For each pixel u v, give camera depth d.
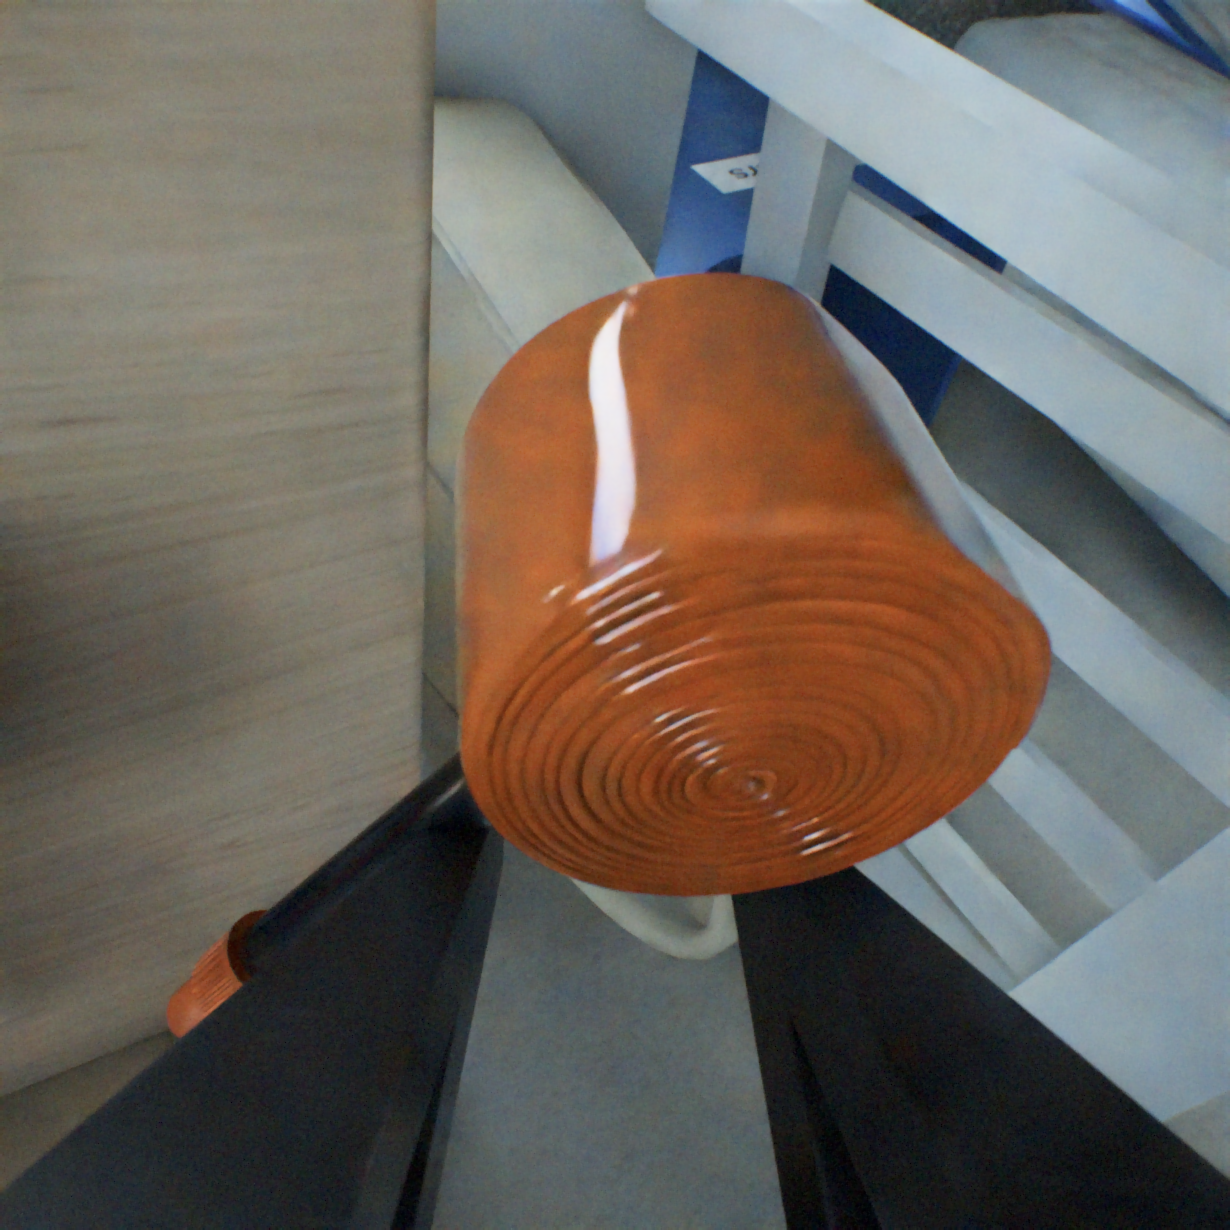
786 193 0.431
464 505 0.063
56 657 0.175
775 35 0.393
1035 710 0.056
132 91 0.116
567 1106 0.586
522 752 0.054
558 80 0.456
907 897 0.557
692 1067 0.610
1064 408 0.376
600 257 0.370
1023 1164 0.050
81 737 0.193
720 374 0.054
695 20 0.425
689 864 0.064
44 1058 0.285
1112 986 0.454
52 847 0.214
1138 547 0.980
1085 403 0.368
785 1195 0.073
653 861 0.063
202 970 0.091
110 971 0.265
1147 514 0.924
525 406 0.060
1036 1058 0.057
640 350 0.057
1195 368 0.306
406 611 0.211
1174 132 0.814
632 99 0.481
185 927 0.267
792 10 0.382
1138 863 0.427
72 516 0.155
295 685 0.212
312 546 0.184
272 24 0.118
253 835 0.248
